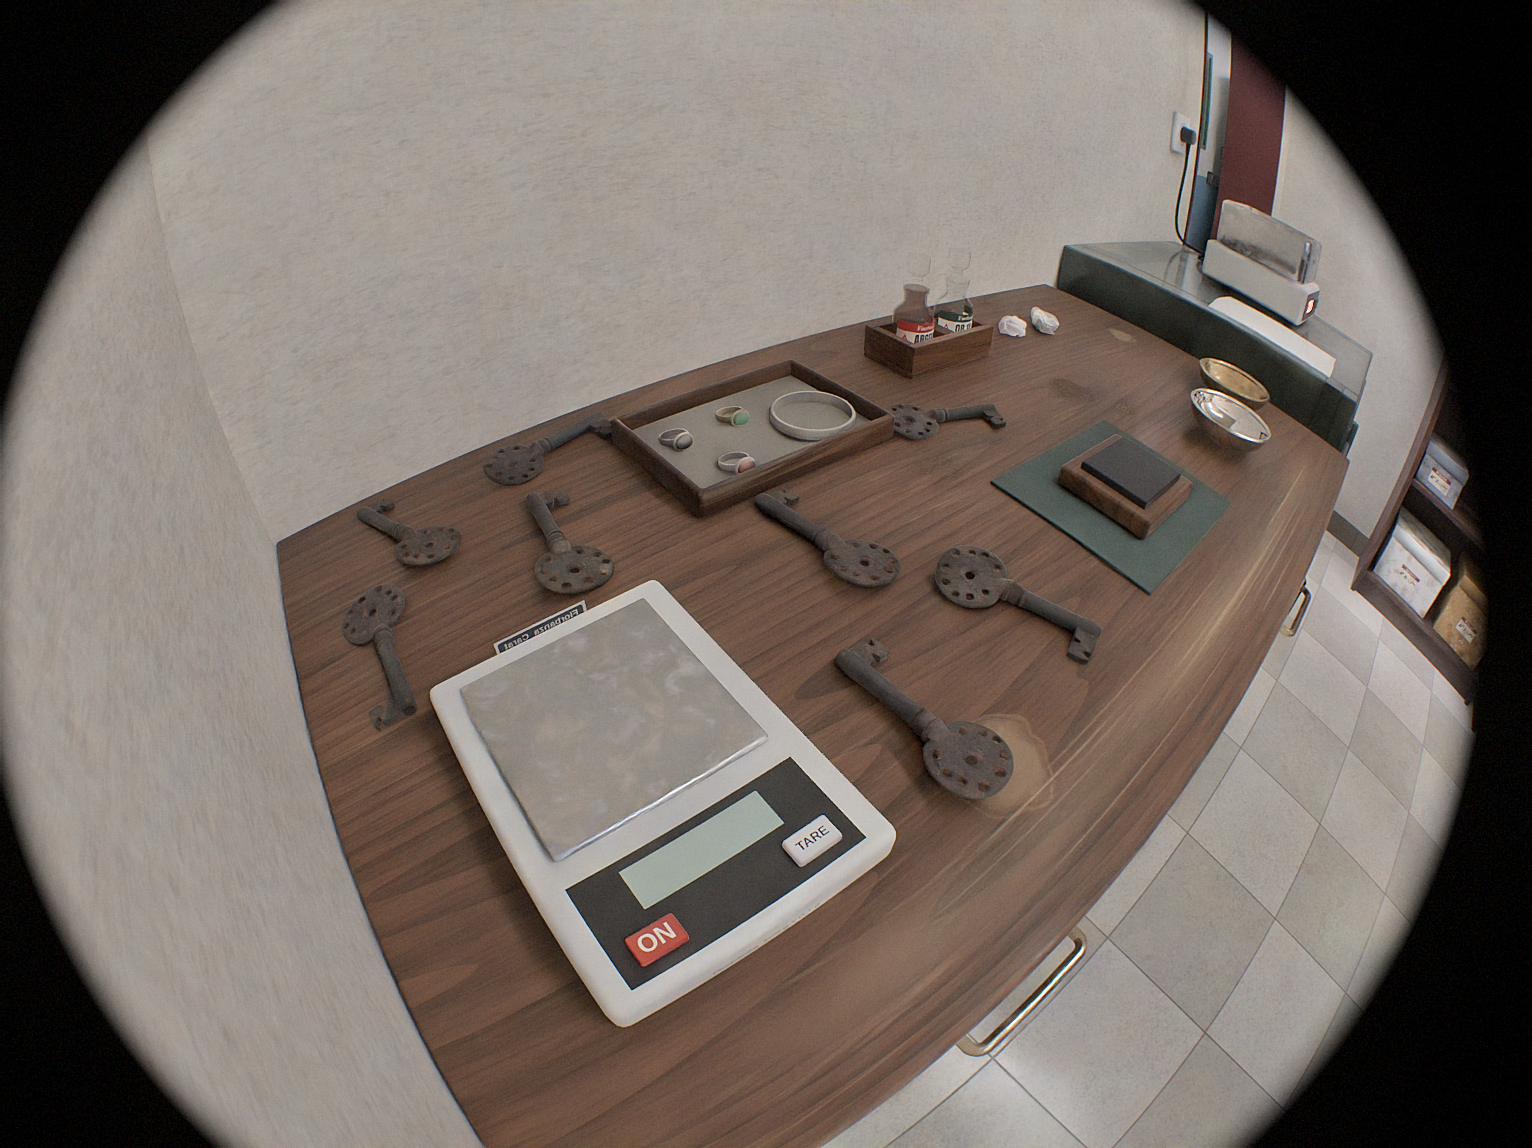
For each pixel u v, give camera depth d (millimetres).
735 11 377
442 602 379
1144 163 794
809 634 357
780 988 228
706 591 381
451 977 226
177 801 128
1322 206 1207
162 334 238
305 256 331
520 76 337
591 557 394
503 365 476
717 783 266
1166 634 348
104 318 152
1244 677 321
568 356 506
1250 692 1283
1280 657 1352
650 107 405
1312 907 870
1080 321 710
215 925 114
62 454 111
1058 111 625
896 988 225
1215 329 653
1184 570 388
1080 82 609
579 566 388
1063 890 247
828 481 454
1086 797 279
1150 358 647
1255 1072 665
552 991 225
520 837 247
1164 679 325
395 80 289
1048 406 540
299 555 415
